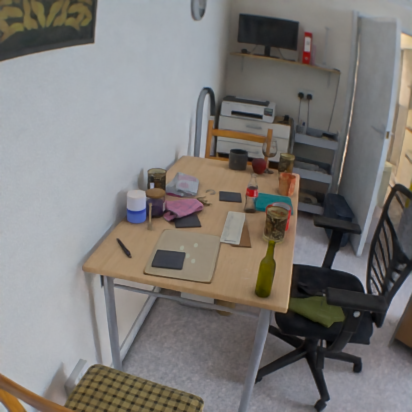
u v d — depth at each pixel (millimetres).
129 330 2028
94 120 1176
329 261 1944
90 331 1538
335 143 2839
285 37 2611
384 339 2175
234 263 1365
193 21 1832
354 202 2965
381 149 2367
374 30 2138
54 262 1160
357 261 2849
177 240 1455
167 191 1788
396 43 1830
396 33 1777
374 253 1717
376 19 2037
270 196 1823
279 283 1289
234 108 2890
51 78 866
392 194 1602
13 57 659
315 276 1830
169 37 1576
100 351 1682
